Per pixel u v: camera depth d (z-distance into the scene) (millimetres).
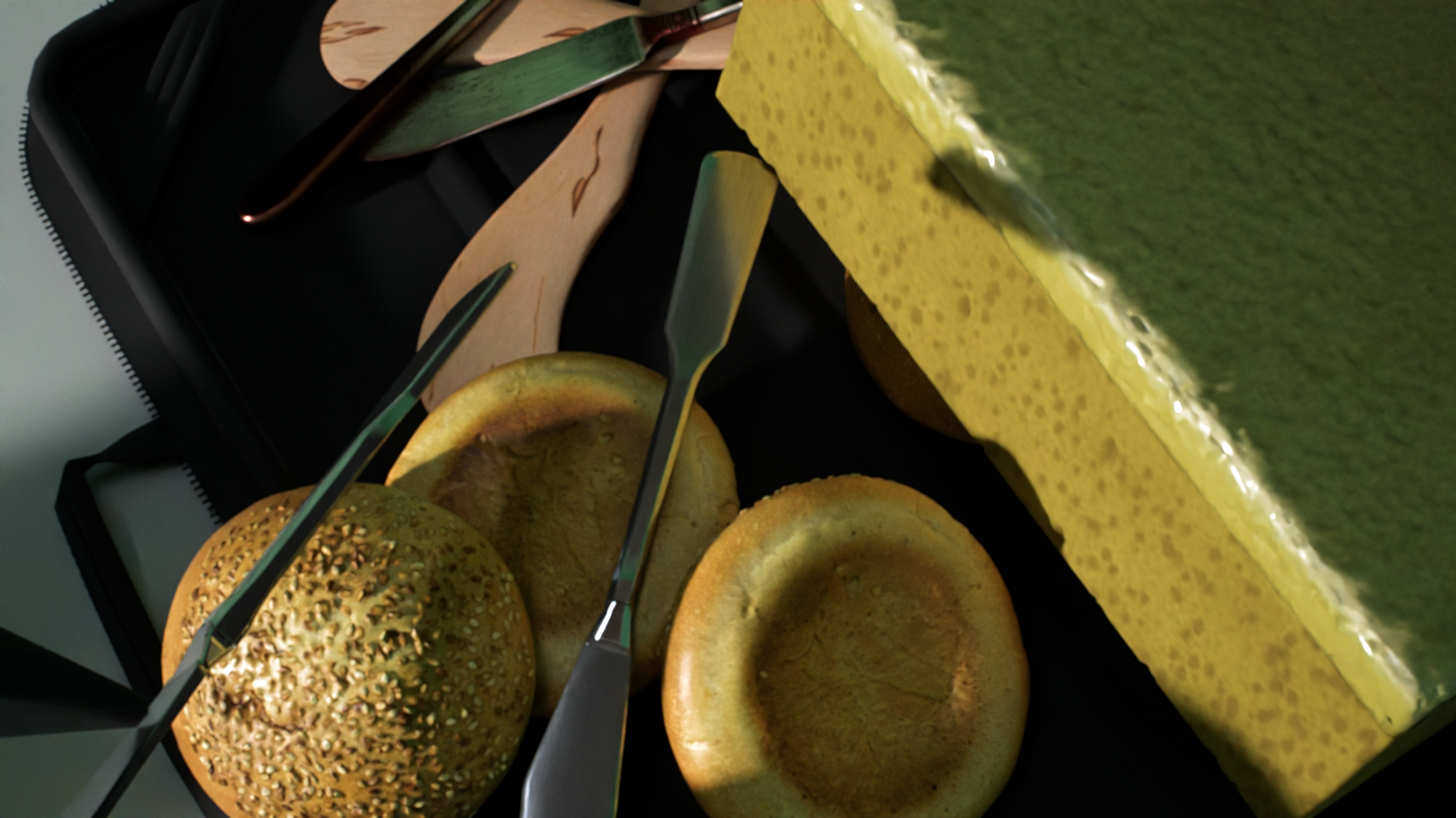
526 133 551
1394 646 377
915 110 426
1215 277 407
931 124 424
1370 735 389
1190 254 408
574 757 435
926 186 434
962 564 442
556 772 434
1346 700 389
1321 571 383
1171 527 412
